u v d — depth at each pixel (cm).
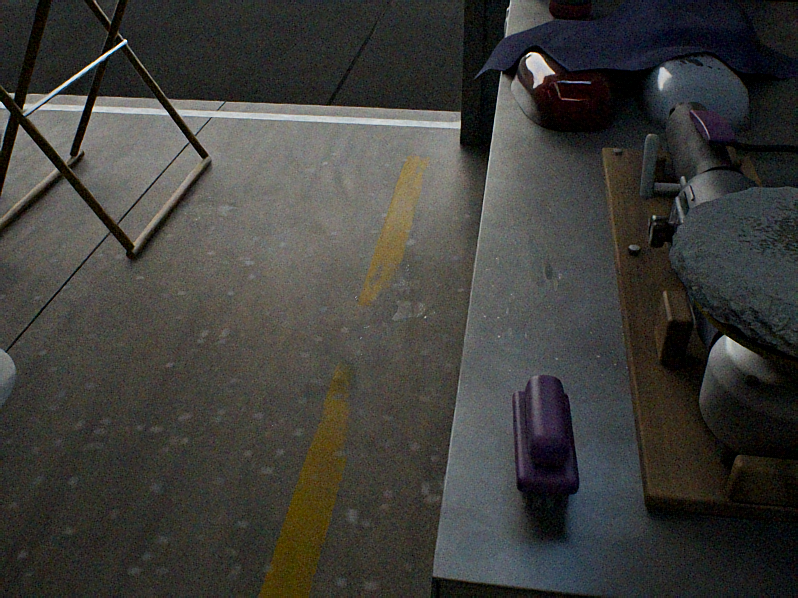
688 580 39.8
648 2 111.6
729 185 56.3
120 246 239.7
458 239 240.4
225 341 201.0
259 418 178.0
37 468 166.2
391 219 250.9
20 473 165.1
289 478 163.3
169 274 226.7
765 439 41.6
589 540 42.0
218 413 179.4
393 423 176.1
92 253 237.4
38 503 158.5
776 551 41.2
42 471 165.5
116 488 161.6
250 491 160.6
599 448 47.4
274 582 143.0
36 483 162.8
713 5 109.2
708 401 44.4
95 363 194.4
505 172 77.7
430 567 145.3
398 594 140.7
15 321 209.1
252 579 143.6
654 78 88.2
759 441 41.9
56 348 199.5
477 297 60.4
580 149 81.9
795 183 75.2
